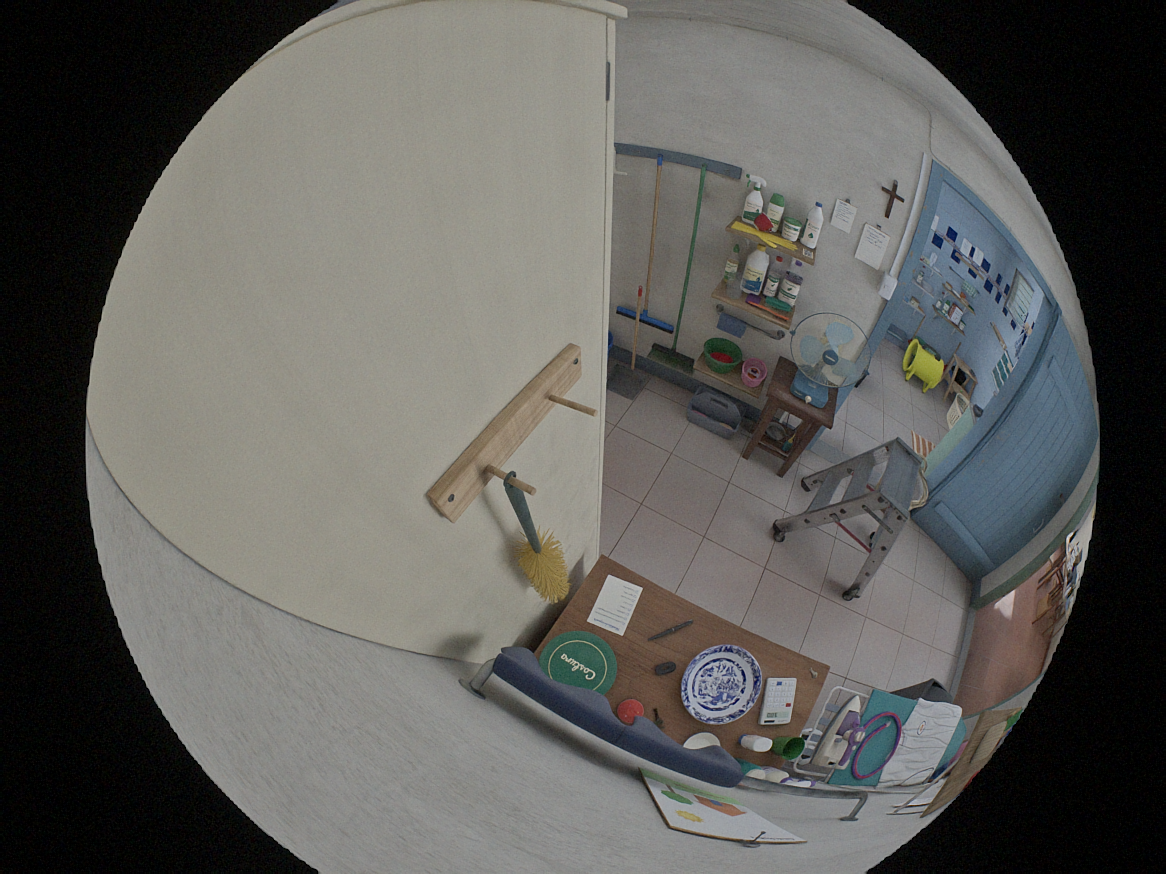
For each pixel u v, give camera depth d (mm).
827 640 1543
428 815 94
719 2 399
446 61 110
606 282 441
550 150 238
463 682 428
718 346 2106
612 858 116
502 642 752
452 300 246
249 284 105
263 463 154
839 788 705
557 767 298
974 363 2360
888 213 969
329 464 206
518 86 167
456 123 155
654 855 132
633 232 1882
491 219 235
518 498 373
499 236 252
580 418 574
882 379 2739
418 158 153
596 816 194
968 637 1254
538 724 466
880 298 1304
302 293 139
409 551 327
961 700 925
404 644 377
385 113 112
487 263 257
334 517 224
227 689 59
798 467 2198
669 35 804
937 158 534
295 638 175
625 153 1494
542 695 423
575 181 288
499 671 442
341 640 251
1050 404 552
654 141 1380
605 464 2222
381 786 95
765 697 763
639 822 206
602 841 144
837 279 1401
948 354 2826
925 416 2489
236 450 132
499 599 612
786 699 749
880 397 2597
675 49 873
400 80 100
